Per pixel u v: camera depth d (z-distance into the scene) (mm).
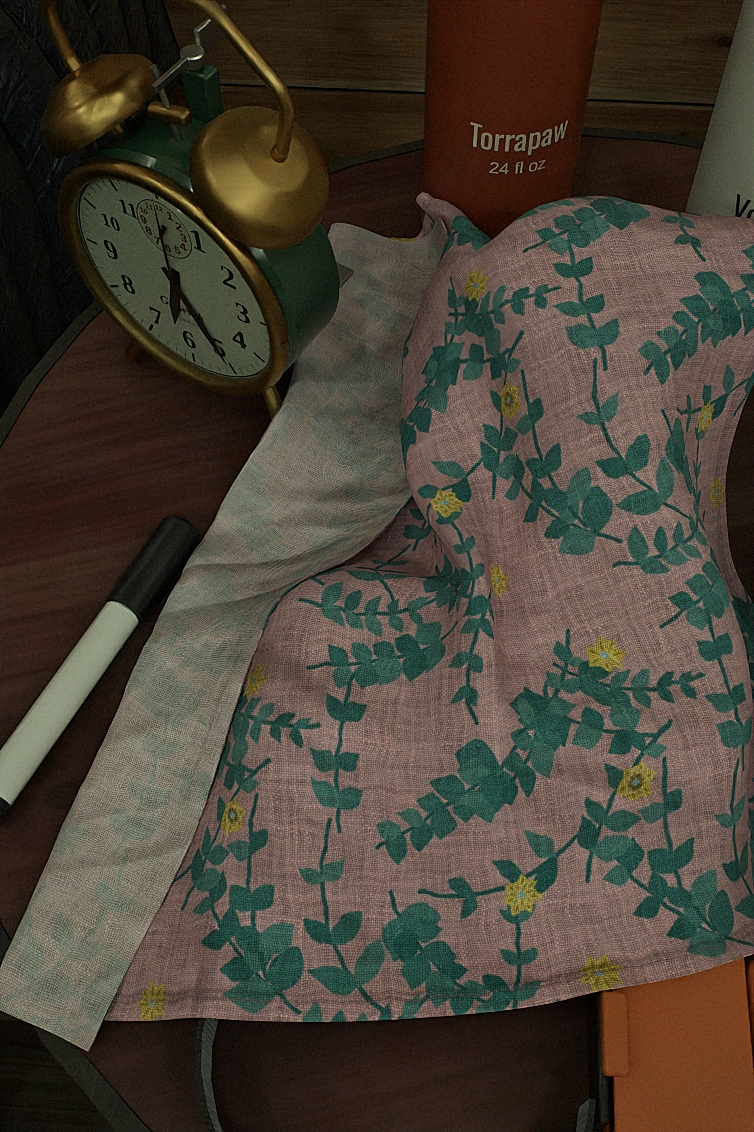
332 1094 361
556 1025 371
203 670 417
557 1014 373
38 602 460
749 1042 343
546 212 418
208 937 365
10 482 493
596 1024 352
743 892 375
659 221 415
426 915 376
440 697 376
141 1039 371
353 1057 367
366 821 380
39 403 516
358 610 401
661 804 372
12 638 451
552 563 398
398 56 1267
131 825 400
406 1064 365
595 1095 345
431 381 429
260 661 399
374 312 539
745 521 476
